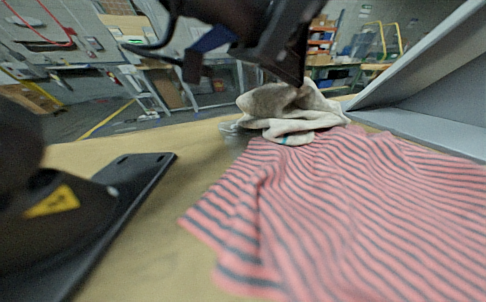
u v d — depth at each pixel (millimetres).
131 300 71
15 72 2361
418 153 148
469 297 67
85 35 2451
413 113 256
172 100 2108
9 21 2049
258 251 82
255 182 101
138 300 71
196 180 141
